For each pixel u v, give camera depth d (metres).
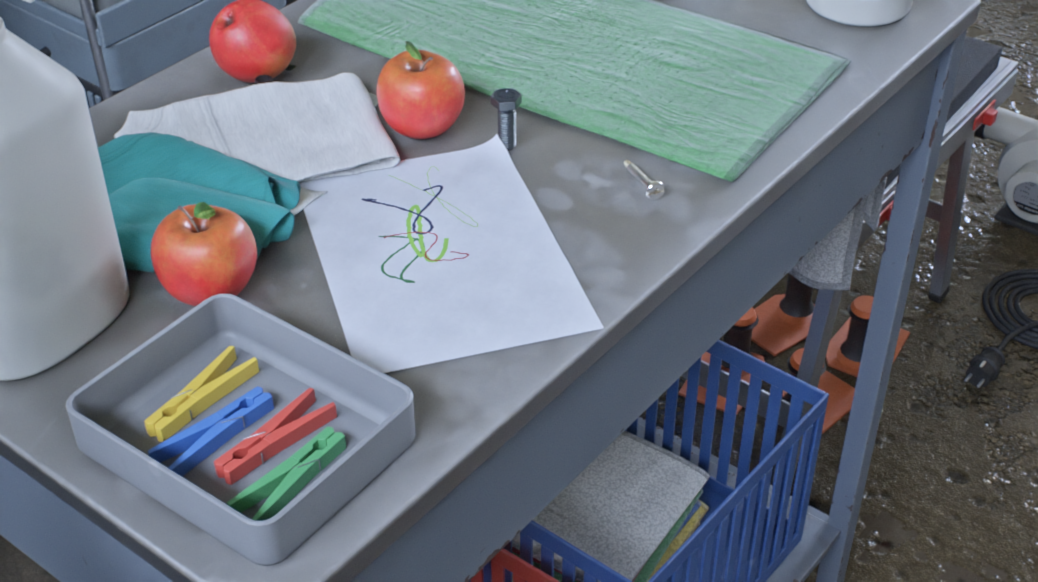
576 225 0.917
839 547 1.565
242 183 0.918
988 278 2.237
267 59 1.023
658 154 0.976
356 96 1.009
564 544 1.253
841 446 1.947
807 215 1.071
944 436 1.962
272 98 1.010
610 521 1.437
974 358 2.039
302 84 1.022
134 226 0.871
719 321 1.013
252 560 0.692
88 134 0.776
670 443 1.599
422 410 0.783
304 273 0.879
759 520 1.389
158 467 0.703
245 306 0.802
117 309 0.840
